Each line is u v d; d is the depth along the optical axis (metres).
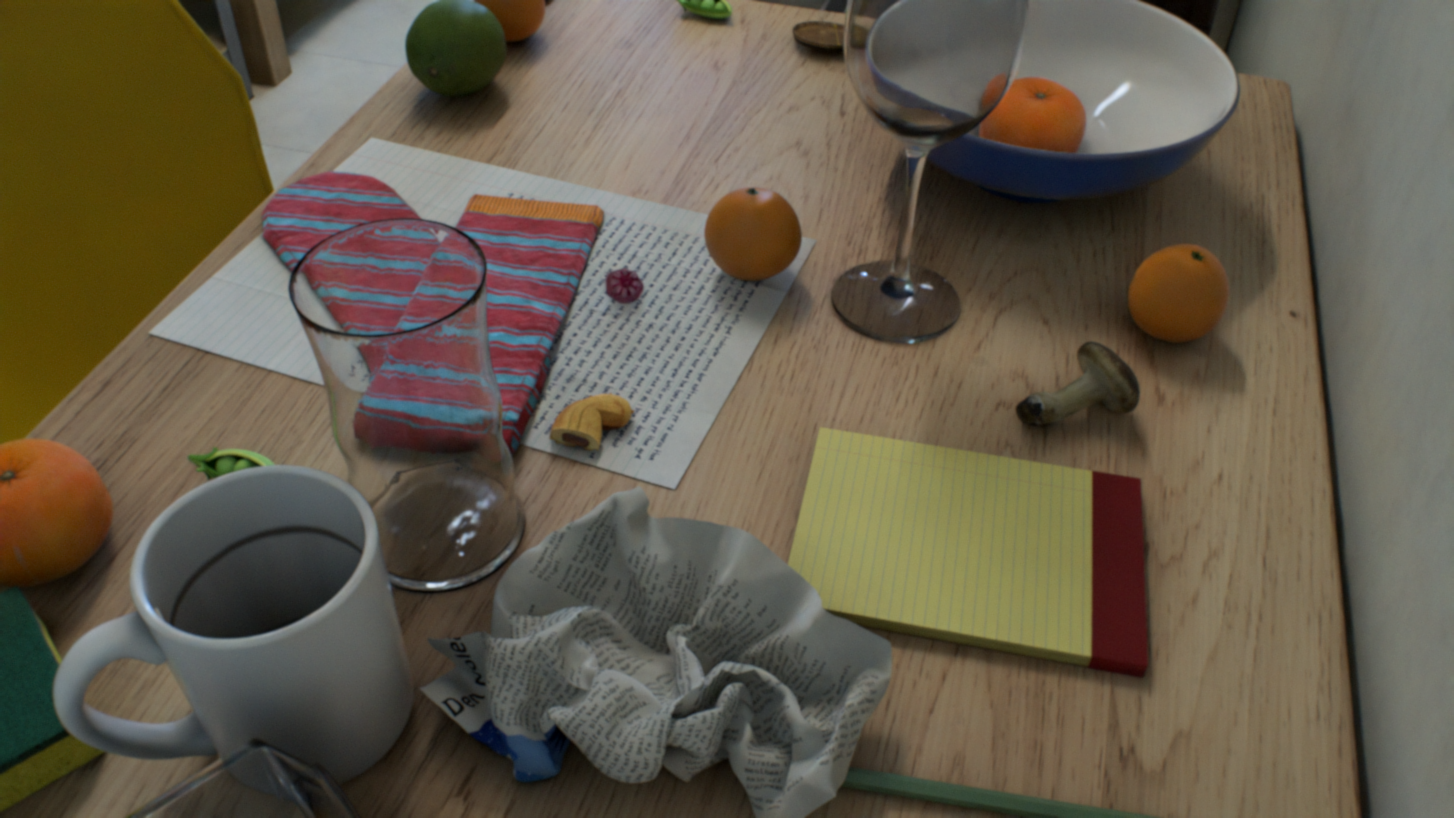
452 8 0.777
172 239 0.979
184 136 0.969
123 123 0.915
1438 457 0.477
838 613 0.500
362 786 0.446
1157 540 0.539
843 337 0.638
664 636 0.492
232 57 2.202
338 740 0.425
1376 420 0.561
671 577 0.491
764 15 0.911
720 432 0.585
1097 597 0.505
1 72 0.817
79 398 0.595
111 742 0.409
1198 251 0.613
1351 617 0.539
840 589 0.507
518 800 0.443
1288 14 0.978
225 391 0.600
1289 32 0.959
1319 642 0.499
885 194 0.737
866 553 0.521
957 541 0.527
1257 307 0.663
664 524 0.496
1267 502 0.557
